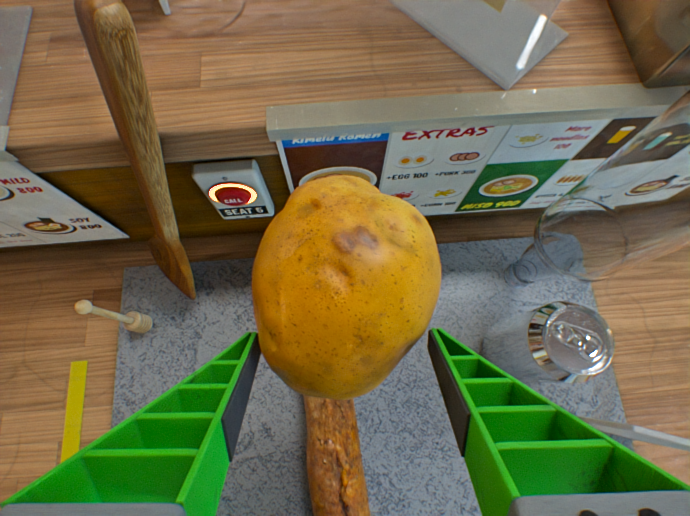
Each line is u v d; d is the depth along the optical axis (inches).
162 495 3.91
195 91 10.53
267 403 15.57
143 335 16.36
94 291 17.01
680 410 15.52
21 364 16.12
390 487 14.70
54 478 3.49
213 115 10.31
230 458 4.42
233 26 11.18
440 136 11.08
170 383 15.80
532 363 12.02
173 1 11.47
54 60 10.87
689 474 14.85
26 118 10.31
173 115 10.31
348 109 10.35
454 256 17.32
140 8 11.40
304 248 4.76
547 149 12.20
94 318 16.67
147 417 4.18
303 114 10.31
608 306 16.75
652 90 10.52
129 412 15.48
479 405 4.82
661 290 16.95
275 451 15.07
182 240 17.68
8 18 11.33
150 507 3.12
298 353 4.78
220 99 10.45
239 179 11.91
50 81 10.66
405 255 4.80
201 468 3.59
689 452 15.08
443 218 17.79
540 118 10.60
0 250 17.24
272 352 5.00
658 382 15.84
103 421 15.48
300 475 14.82
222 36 11.08
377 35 11.07
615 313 16.67
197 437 4.29
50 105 10.43
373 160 12.05
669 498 3.09
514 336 12.94
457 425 4.55
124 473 3.77
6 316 16.70
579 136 11.61
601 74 10.67
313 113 10.31
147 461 3.70
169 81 10.63
